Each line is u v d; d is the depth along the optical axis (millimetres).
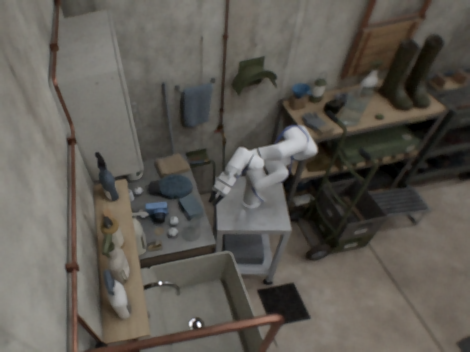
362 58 2250
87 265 1135
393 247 2585
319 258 2584
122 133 1409
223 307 1937
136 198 2109
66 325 789
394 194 2624
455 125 2283
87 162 1509
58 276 806
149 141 2607
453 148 2494
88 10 1812
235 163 1566
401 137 2409
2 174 611
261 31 2048
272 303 2447
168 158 2273
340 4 1992
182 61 2125
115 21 1876
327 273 2532
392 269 2477
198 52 2093
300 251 2680
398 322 2244
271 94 2430
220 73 2232
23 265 619
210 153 2812
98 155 1340
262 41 2100
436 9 2108
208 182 3108
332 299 2405
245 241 2451
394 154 2422
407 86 2300
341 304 2373
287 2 1936
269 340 839
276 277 2572
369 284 2433
